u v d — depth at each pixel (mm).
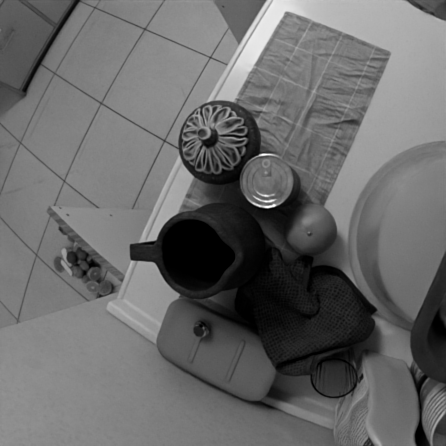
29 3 1311
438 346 334
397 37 625
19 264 1248
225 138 453
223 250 509
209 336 411
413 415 329
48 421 185
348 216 539
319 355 398
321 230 462
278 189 446
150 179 1402
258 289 440
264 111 582
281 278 456
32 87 1513
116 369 332
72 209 630
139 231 788
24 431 153
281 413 414
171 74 1538
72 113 1477
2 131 1439
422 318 314
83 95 1504
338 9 640
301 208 486
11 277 1223
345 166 561
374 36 625
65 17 1610
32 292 1214
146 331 444
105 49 1575
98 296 1203
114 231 685
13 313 1167
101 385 286
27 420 167
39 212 1332
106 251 573
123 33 1600
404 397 363
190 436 284
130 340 415
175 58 1560
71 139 1440
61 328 337
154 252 356
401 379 404
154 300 490
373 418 314
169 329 411
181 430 287
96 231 621
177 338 407
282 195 444
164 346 402
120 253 607
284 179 450
